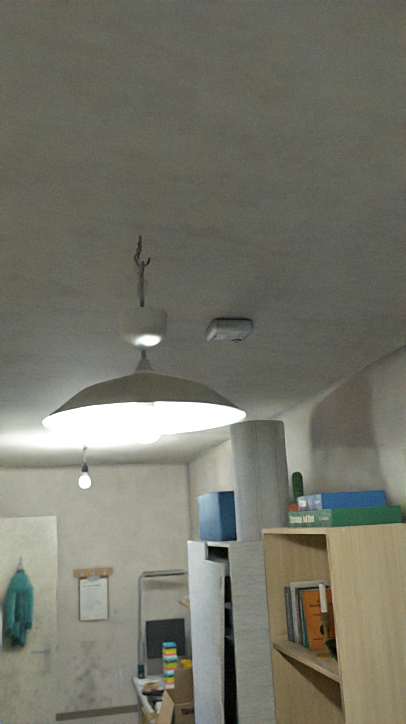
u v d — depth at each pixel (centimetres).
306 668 242.4
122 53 73.2
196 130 88.2
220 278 142.2
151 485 542.9
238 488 276.3
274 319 173.3
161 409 123.6
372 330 188.6
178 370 224.9
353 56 75.6
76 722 487.2
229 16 68.6
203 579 286.2
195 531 523.8
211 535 305.7
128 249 124.8
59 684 491.2
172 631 497.4
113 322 168.6
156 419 108.7
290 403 300.8
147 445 428.6
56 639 498.4
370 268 141.0
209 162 96.2
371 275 145.2
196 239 122.0
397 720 181.8
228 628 290.5
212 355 207.2
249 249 127.8
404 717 182.4
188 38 71.4
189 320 170.3
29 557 491.1
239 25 70.0
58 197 104.0
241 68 76.6
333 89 81.3
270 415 332.3
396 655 186.3
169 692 346.3
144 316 111.0
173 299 153.8
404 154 96.9
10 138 87.8
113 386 99.9
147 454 482.2
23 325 167.2
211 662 262.3
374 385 226.5
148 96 80.7
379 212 115.1
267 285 147.9
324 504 203.5
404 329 189.3
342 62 76.5
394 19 70.3
